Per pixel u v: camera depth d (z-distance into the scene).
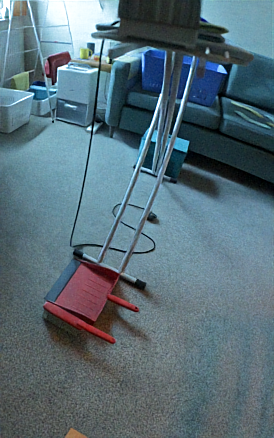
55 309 0.889
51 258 1.135
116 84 1.629
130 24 0.311
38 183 1.550
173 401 0.637
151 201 0.984
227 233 1.133
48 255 1.149
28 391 0.734
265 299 0.825
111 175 1.571
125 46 0.416
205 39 0.396
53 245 1.189
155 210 1.309
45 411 0.681
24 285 1.043
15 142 1.959
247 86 1.400
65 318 0.859
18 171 1.659
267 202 1.276
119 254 1.117
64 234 1.235
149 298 0.937
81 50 2.015
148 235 1.183
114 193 1.438
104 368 0.763
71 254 1.142
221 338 0.756
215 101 1.486
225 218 1.214
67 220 1.304
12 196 1.474
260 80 1.309
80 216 1.318
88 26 2.177
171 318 0.858
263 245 1.038
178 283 0.967
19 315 0.945
